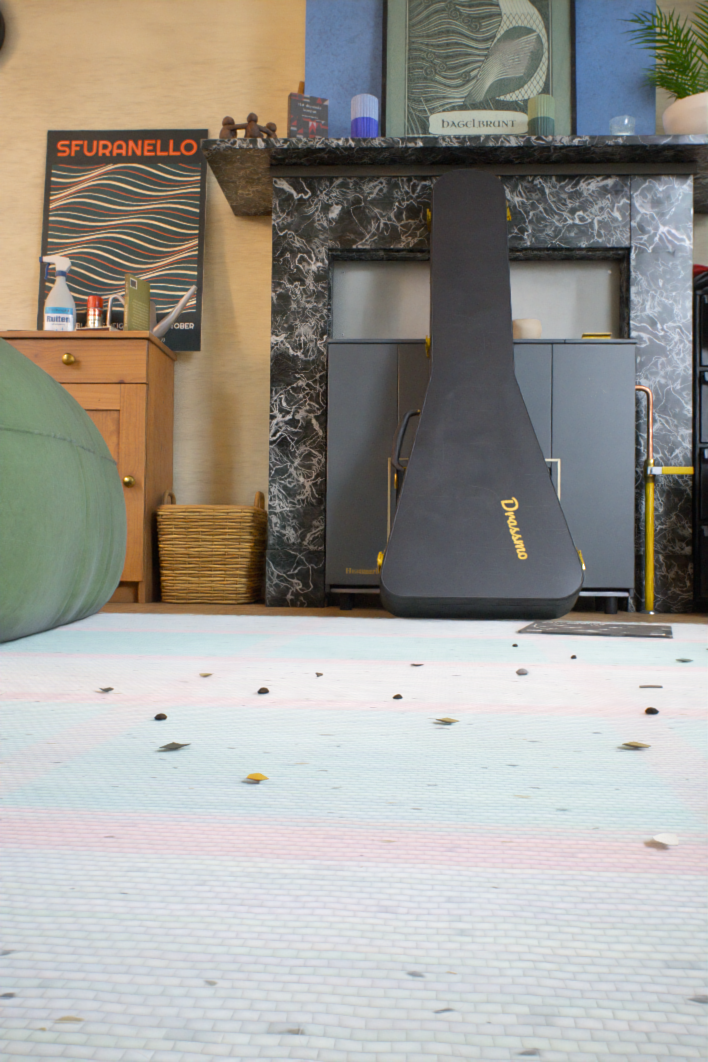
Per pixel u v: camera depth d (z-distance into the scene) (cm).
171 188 303.6
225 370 303.6
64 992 30.7
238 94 305.5
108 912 37.5
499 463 214.3
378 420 248.2
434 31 270.3
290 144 252.5
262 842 46.8
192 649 139.4
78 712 83.9
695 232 297.5
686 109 252.2
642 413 258.3
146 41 307.3
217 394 303.5
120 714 83.1
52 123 308.2
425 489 212.4
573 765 64.9
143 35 307.4
